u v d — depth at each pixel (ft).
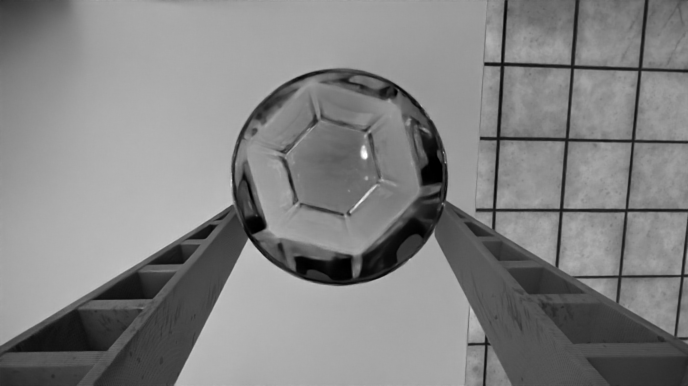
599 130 3.220
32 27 0.613
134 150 0.646
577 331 0.243
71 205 0.648
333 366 0.718
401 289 0.712
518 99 3.134
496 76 3.098
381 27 0.656
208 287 0.315
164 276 0.277
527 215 3.252
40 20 0.612
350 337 0.715
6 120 0.625
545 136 3.188
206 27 0.634
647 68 3.197
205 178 0.661
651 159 3.287
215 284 0.332
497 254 0.332
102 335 0.236
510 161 3.187
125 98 0.636
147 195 0.656
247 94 0.651
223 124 0.653
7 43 0.612
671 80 3.221
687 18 3.173
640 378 0.194
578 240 3.316
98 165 0.644
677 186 3.334
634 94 3.209
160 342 0.231
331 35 0.651
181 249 0.324
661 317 3.465
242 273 0.685
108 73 0.629
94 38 0.622
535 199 3.242
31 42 0.615
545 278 0.280
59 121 0.632
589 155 3.238
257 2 0.636
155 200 0.658
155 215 0.661
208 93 0.645
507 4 3.042
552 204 3.260
